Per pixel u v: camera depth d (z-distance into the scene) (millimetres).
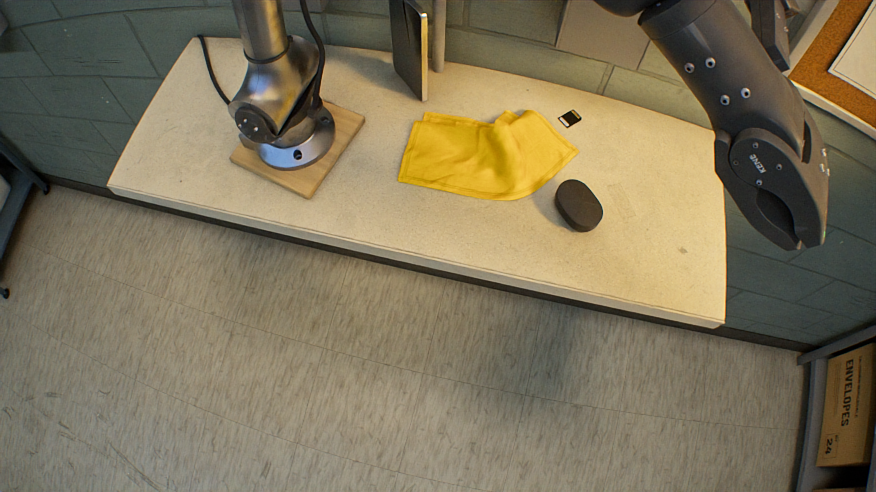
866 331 1020
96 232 1593
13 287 1500
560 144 616
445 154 604
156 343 1440
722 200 590
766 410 1337
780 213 293
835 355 1278
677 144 623
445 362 1433
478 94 647
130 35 718
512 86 654
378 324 1476
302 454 1324
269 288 1516
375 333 1465
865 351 1060
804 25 390
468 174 591
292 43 494
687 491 1254
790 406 1334
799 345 1348
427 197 587
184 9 645
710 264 555
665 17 232
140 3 634
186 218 1611
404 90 650
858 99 431
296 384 1404
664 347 1439
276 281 1525
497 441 1343
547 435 1347
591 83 636
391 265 1538
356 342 1454
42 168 1541
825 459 1088
